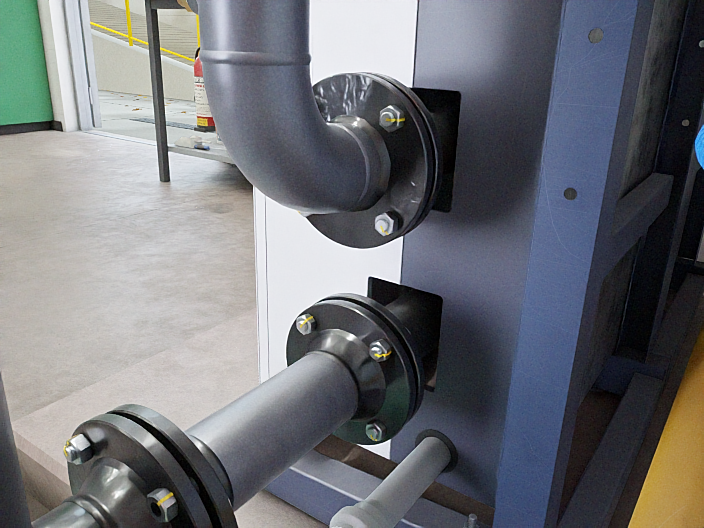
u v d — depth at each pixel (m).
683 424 0.493
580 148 0.474
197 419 1.023
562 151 0.483
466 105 0.593
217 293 1.768
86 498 0.399
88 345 1.455
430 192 0.531
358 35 0.641
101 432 0.418
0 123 4.191
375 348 0.575
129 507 0.395
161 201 2.709
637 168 0.864
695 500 0.404
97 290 1.764
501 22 0.552
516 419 0.575
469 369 0.675
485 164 0.598
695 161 0.992
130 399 1.073
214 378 1.146
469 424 0.696
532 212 0.584
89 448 0.430
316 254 0.761
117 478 0.407
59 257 2.010
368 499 0.629
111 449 0.416
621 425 0.922
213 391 1.104
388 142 0.521
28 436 0.967
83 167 3.330
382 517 0.606
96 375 1.330
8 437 0.285
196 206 2.648
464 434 0.704
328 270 0.757
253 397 0.520
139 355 1.417
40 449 0.938
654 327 1.055
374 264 0.712
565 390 0.538
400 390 0.589
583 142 0.472
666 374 1.087
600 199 0.476
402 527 0.711
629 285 1.038
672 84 0.920
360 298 0.615
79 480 0.461
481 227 0.620
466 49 0.578
